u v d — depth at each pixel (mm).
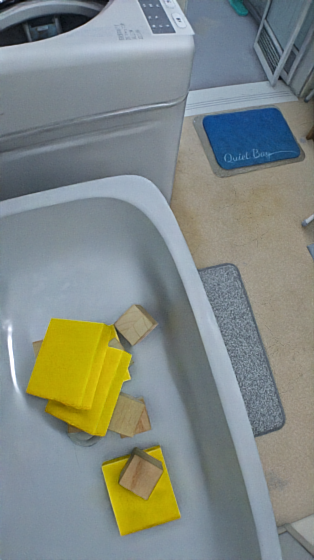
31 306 574
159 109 555
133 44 430
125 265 589
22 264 560
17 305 570
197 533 470
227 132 1522
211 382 428
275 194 1435
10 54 396
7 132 504
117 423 428
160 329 562
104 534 472
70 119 523
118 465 485
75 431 479
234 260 1331
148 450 502
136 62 448
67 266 583
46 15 721
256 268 1323
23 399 527
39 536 454
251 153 1488
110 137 591
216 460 459
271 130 1536
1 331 548
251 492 372
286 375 1197
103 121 548
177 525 478
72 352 436
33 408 526
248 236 1366
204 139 1513
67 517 477
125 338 569
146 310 577
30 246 542
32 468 493
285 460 1103
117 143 612
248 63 1695
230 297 1275
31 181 650
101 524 477
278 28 1445
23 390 532
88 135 574
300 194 1440
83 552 460
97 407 409
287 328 1251
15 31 734
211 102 1582
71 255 575
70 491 491
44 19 733
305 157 1506
